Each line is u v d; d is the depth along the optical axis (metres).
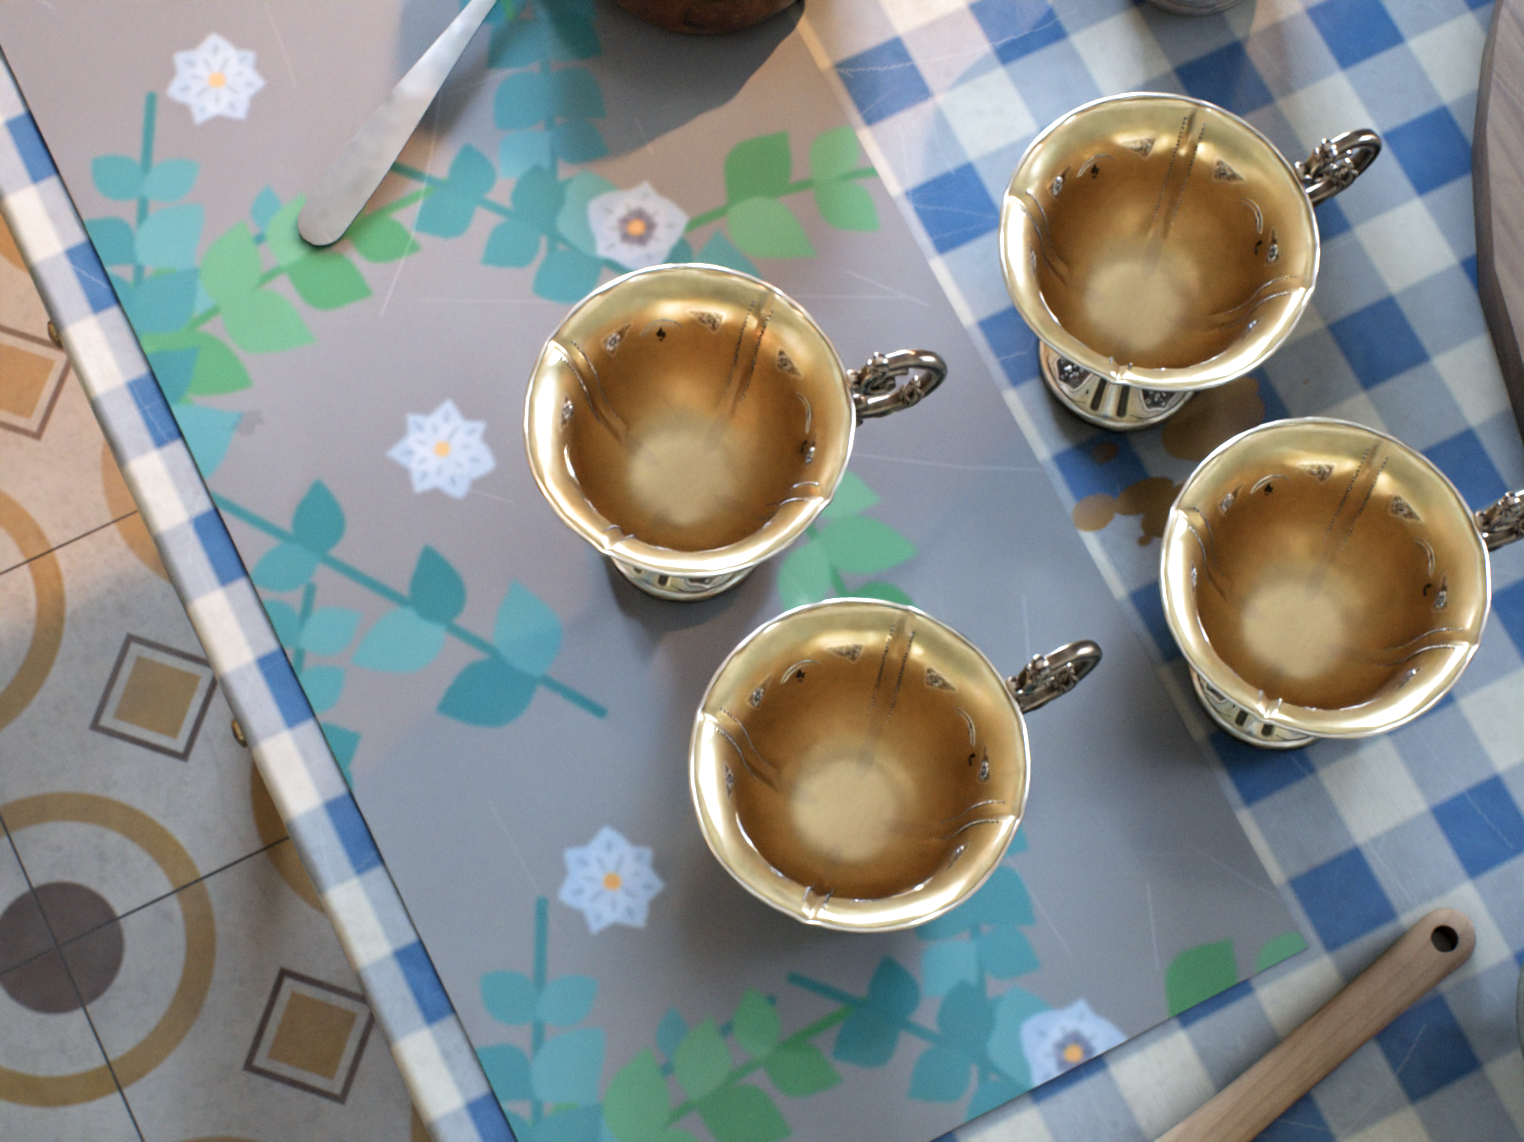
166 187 1.093
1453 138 1.112
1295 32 1.123
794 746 0.994
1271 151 1.013
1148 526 1.064
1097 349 1.042
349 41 1.112
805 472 0.987
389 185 1.095
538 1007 1.009
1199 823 1.033
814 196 1.098
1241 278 1.035
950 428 1.073
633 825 1.028
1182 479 1.070
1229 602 1.015
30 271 1.087
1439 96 1.116
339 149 1.099
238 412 1.068
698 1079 1.003
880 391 0.992
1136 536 1.064
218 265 1.085
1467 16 1.126
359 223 1.091
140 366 1.074
